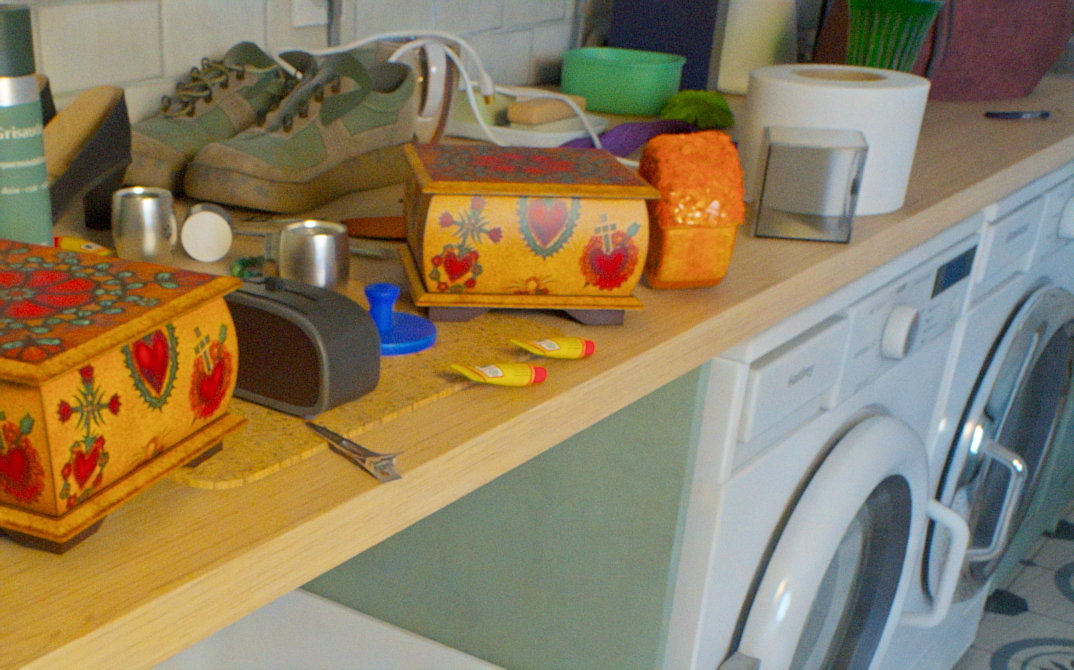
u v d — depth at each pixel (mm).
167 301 623
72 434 580
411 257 974
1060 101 1800
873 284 1247
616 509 1155
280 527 639
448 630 1332
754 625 1269
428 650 1346
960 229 1411
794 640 1275
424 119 1379
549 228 871
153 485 678
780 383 1135
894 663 1884
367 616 1387
